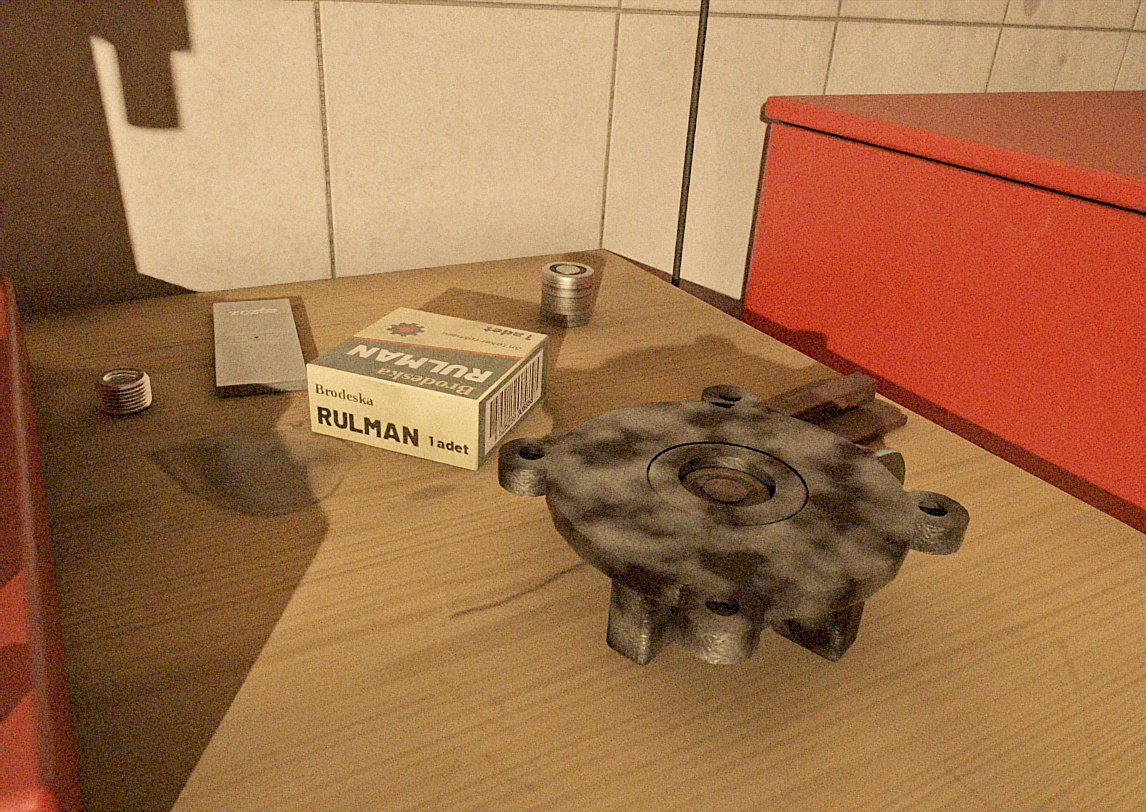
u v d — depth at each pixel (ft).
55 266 1.599
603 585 0.993
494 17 1.814
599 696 0.842
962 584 1.036
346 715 0.802
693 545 0.833
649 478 0.940
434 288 1.832
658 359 1.574
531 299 1.809
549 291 1.663
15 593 0.698
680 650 0.906
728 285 2.449
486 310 1.737
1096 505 1.559
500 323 1.681
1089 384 1.532
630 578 0.809
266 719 0.792
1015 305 1.624
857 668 0.899
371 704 0.816
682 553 0.820
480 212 1.978
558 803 0.733
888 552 0.842
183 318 1.605
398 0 1.712
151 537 1.020
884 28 2.350
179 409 1.298
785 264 2.113
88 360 1.425
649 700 0.842
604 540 0.831
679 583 0.785
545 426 1.322
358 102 1.747
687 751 0.790
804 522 0.880
